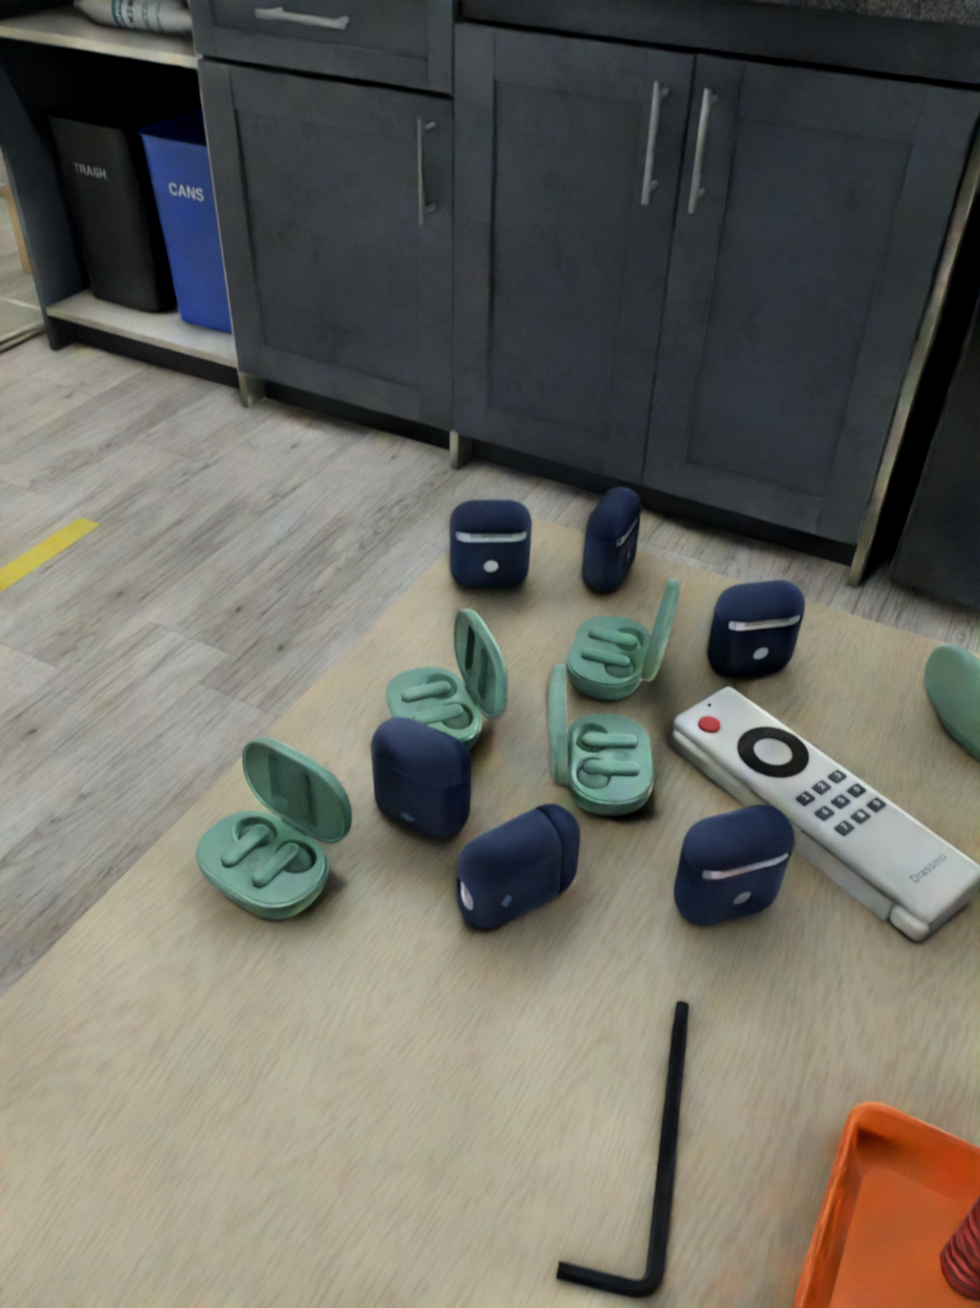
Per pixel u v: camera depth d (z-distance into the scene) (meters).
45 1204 0.376
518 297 1.892
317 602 1.850
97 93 2.440
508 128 1.730
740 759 0.517
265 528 2.018
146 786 1.520
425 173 1.793
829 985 0.449
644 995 0.443
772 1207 0.380
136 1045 0.422
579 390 1.939
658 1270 0.358
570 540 0.694
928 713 0.576
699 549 1.995
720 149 1.588
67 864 1.413
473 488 2.141
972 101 1.408
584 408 1.955
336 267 2.038
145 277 2.432
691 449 1.899
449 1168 0.388
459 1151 0.393
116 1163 0.387
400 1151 0.392
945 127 1.439
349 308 2.078
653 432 1.906
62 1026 0.427
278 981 0.445
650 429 1.906
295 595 1.863
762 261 1.658
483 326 1.949
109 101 2.438
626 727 0.536
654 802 0.524
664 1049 0.425
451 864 0.493
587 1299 0.356
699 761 0.535
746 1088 0.413
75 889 1.383
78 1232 0.369
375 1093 0.409
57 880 1.393
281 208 2.022
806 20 1.463
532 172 1.752
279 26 1.818
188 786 1.521
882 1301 0.355
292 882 0.460
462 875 0.442
